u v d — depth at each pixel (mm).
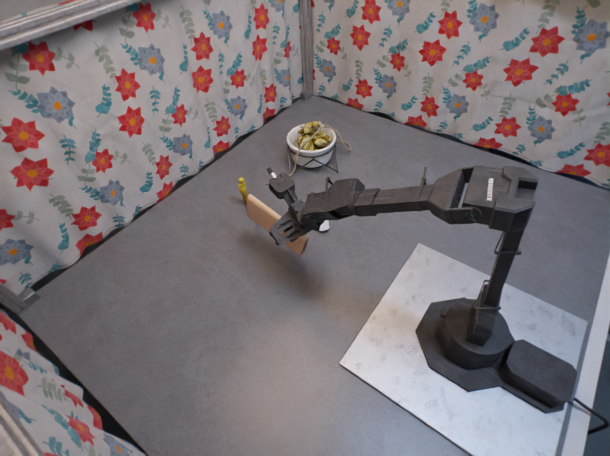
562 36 949
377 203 596
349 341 817
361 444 684
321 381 762
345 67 1381
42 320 885
